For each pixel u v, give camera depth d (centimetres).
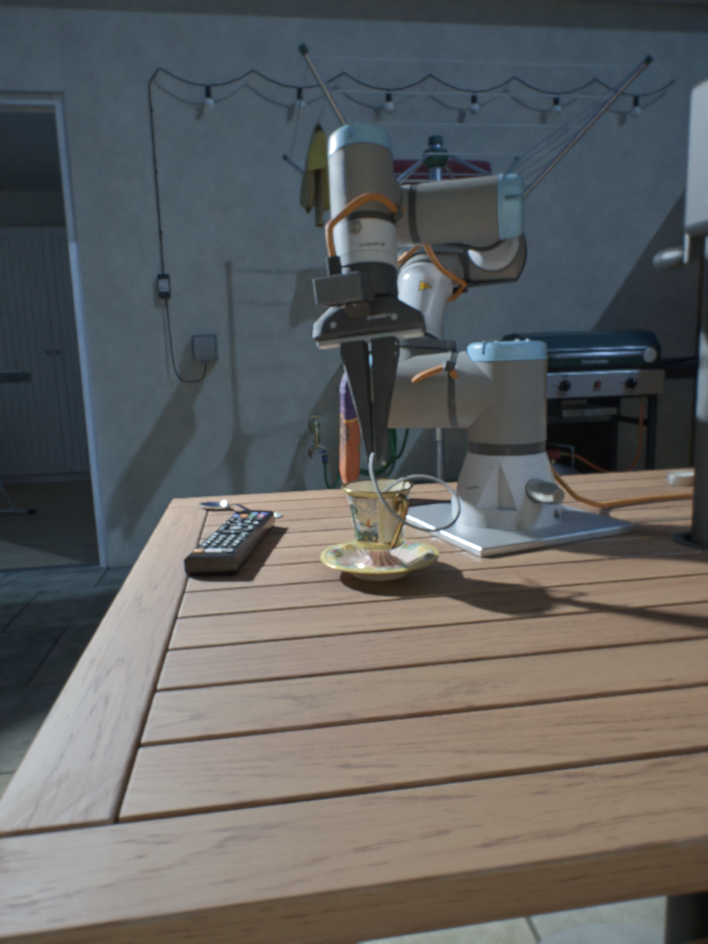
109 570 311.5
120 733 37.7
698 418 69.1
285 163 298.5
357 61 296.0
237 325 306.7
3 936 24.5
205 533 81.1
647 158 321.8
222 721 38.7
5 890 26.6
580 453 320.8
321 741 36.3
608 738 35.8
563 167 316.7
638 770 32.9
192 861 27.8
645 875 28.0
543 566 64.6
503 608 54.4
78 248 293.7
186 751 35.8
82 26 278.5
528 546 70.0
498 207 68.1
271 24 288.7
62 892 26.4
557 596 56.6
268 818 30.3
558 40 307.0
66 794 32.4
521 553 69.0
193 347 300.9
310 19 290.6
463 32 300.5
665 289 333.7
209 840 29.0
